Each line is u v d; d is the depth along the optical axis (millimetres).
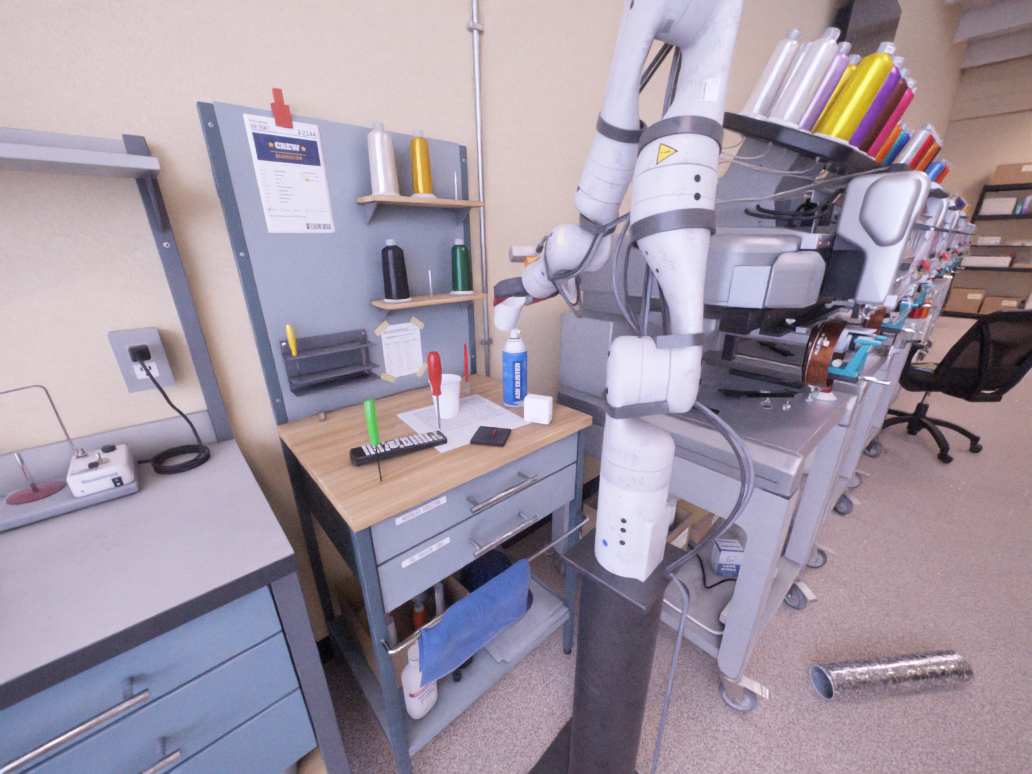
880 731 1122
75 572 561
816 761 1058
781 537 944
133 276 778
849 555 1742
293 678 680
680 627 557
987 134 6393
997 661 1304
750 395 1206
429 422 988
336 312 1002
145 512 684
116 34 686
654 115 1672
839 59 769
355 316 1035
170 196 782
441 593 1155
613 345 488
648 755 1072
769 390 1212
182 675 561
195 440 898
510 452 850
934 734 1114
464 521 843
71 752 499
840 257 921
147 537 626
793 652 1336
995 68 6093
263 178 834
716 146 434
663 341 459
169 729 569
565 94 1342
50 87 656
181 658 554
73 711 489
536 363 1600
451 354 1264
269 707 668
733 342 1168
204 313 865
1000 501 2091
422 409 1064
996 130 6320
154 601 515
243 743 651
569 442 1017
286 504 1092
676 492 1094
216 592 535
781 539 952
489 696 1213
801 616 1463
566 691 1225
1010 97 6056
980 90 6229
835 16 2592
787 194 888
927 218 927
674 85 510
